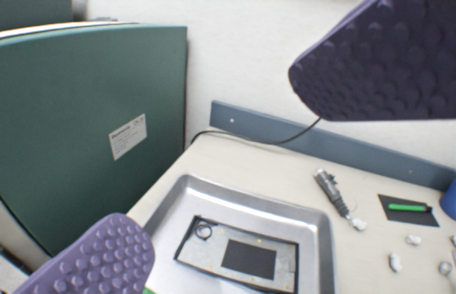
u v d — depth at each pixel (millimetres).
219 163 371
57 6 415
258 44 395
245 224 253
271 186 328
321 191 322
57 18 429
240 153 407
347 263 195
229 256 196
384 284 158
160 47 346
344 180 352
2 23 289
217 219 256
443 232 209
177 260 181
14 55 124
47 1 381
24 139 151
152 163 426
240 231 228
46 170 183
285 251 205
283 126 418
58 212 203
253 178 343
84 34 194
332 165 395
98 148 264
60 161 202
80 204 242
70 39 179
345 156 387
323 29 334
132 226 61
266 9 360
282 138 430
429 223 231
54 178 195
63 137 201
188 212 261
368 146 357
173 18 441
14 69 128
